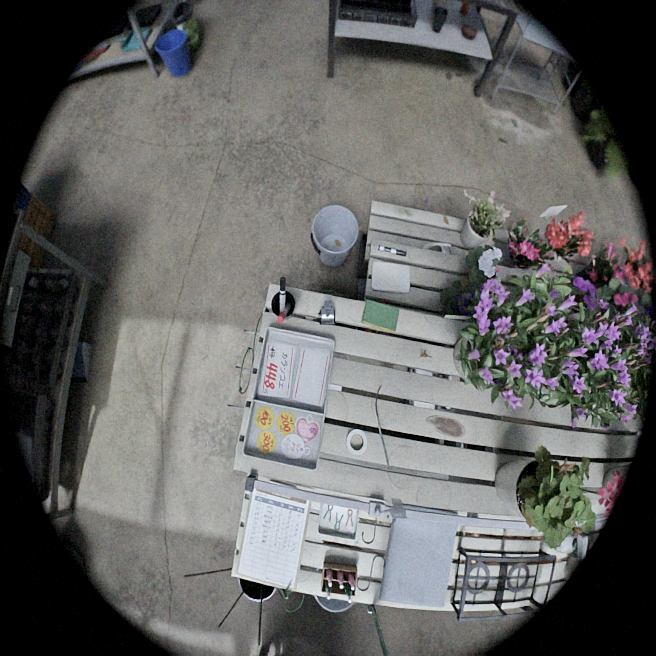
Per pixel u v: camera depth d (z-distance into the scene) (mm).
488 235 1326
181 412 1568
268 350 897
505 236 1536
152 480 1476
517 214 1929
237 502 1468
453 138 2068
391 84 2184
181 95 2119
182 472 1494
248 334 1682
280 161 1973
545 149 2091
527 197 1968
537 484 662
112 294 1719
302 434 844
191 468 1500
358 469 830
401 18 1917
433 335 930
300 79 2172
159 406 1571
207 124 2046
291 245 1824
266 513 990
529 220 1922
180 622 1300
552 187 2002
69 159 1972
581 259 1522
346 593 876
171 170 1943
